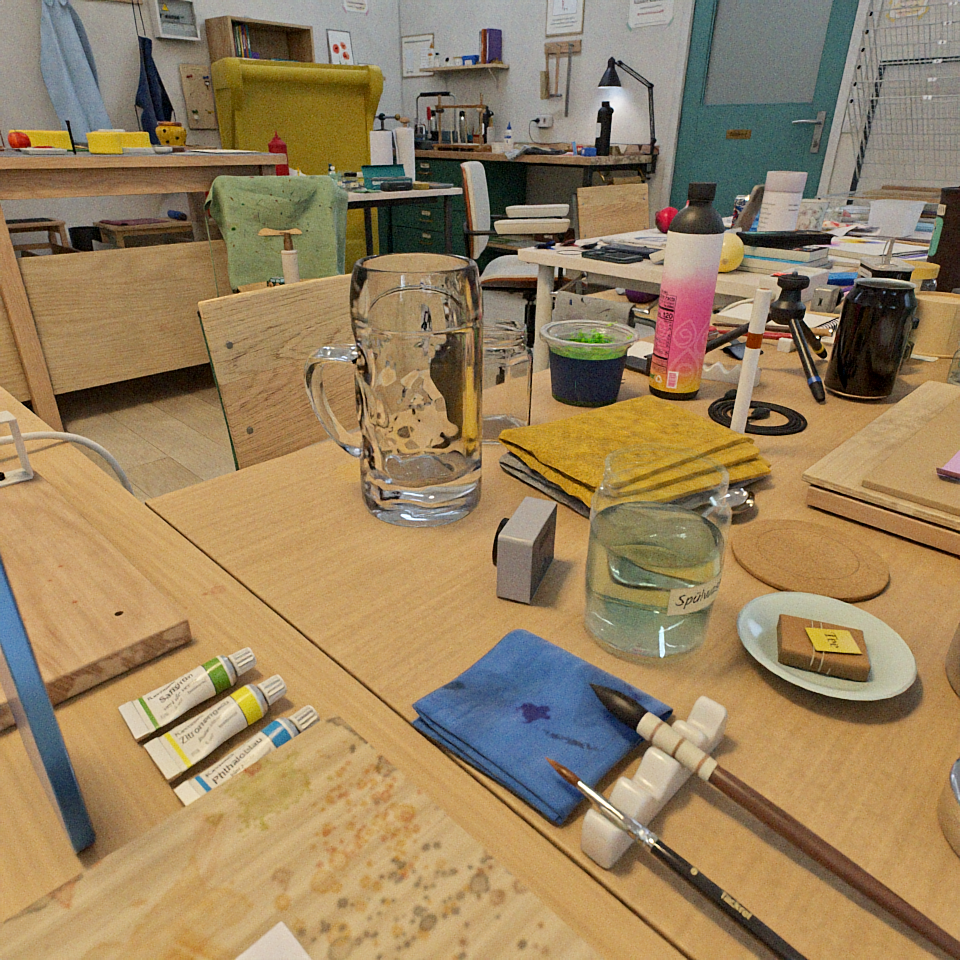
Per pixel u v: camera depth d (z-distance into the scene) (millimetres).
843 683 356
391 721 335
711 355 892
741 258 1387
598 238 1856
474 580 440
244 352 821
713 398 747
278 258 2732
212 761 313
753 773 311
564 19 4579
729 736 329
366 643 385
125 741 323
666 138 4348
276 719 316
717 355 892
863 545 474
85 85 4107
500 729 321
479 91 5241
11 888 262
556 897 260
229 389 808
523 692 345
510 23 4879
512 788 296
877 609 419
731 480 532
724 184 4189
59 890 233
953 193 1096
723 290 1350
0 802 294
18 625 224
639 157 4264
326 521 504
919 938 249
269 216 2641
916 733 333
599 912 255
